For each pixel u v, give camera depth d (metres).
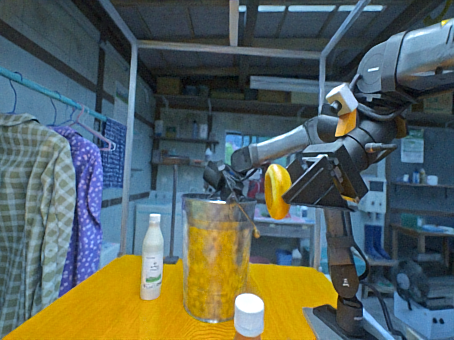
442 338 2.028
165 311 0.569
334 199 0.283
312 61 2.985
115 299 0.606
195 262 0.544
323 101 0.933
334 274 0.508
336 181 0.282
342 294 0.500
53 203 0.735
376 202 2.910
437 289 2.043
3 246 0.783
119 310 0.560
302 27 2.287
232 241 0.539
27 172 0.758
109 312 0.549
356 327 0.486
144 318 0.536
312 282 0.791
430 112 2.881
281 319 0.569
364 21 2.219
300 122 3.151
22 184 0.761
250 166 0.603
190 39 2.391
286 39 2.399
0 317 0.724
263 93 2.875
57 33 1.365
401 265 2.363
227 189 0.613
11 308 0.734
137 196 2.662
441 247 3.103
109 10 0.756
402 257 3.093
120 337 0.470
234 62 2.896
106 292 0.637
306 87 2.389
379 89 0.297
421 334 2.064
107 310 0.557
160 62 2.967
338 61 2.899
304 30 2.344
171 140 3.074
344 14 2.103
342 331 0.496
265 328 0.531
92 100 1.733
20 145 0.768
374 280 2.867
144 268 0.612
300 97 2.879
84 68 1.625
